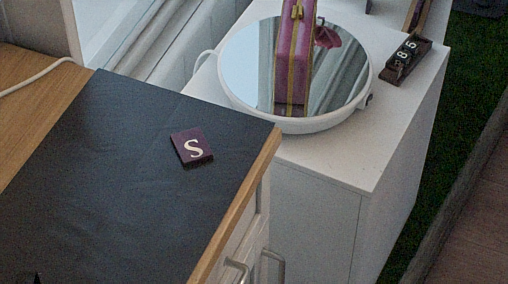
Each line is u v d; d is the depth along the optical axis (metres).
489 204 2.112
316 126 1.431
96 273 1.039
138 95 1.224
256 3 1.656
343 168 1.403
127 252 1.058
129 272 1.040
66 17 1.238
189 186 1.123
